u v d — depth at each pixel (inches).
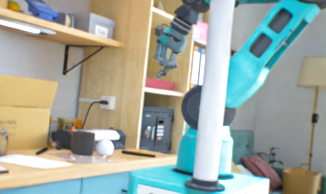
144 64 76.63
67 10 80.66
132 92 77.67
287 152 170.85
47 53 77.25
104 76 81.43
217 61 35.33
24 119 59.54
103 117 80.95
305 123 167.80
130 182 39.56
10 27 64.84
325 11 166.34
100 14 82.92
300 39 170.83
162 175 39.81
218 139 35.57
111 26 75.89
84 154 59.18
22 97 58.32
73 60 83.12
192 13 44.82
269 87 176.39
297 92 170.19
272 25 39.87
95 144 67.45
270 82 176.30
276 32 39.59
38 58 75.55
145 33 76.93
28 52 73.54
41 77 76.50
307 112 167.65
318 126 165.12
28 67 73.80
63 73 80.82
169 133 89.29
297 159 168.60
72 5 81.68
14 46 70.93
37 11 62.88
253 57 40.11
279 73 174.52
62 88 81.18
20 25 57.89
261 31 39.87
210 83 35.42
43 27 61.31
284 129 172.05
